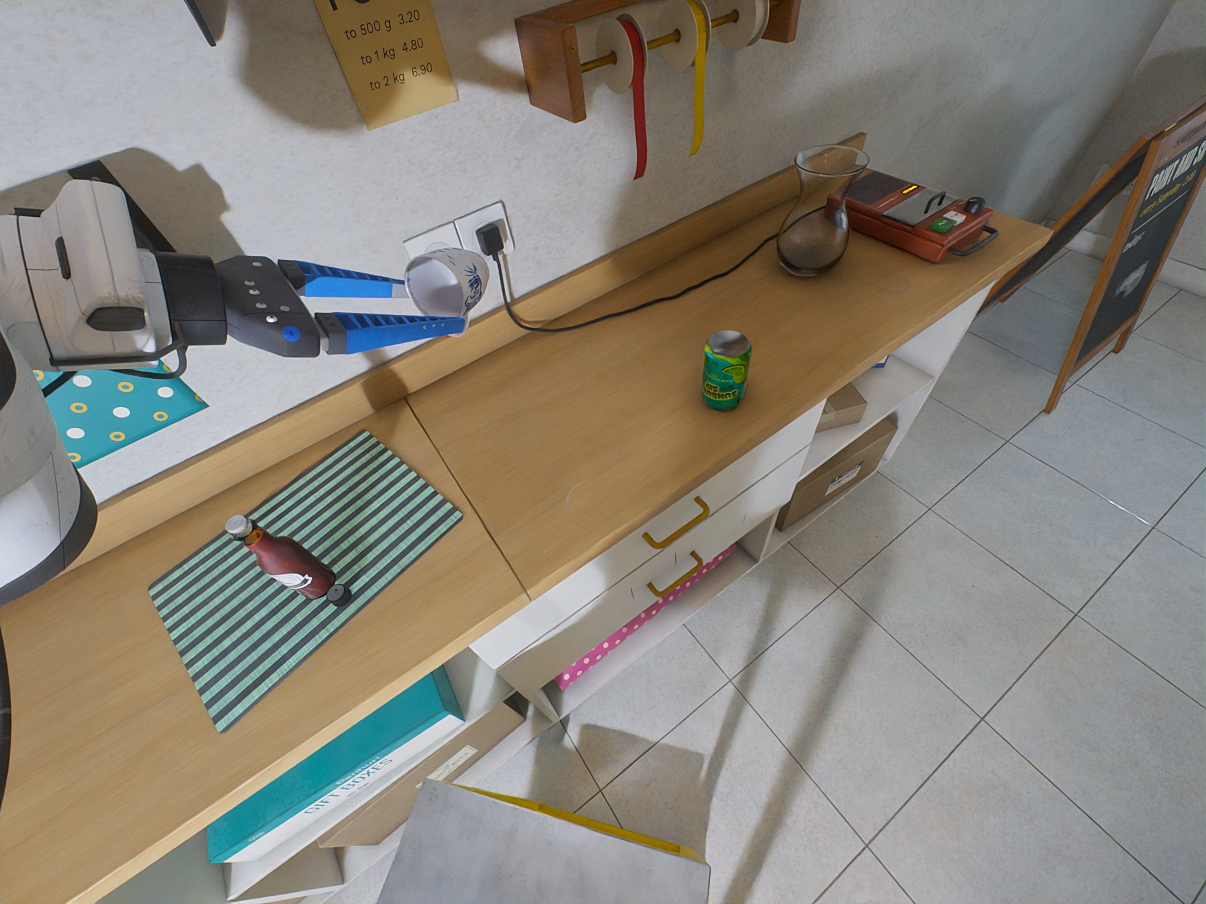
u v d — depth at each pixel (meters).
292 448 0.817
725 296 0.953
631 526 0.685
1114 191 1.620
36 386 0.239
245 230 0.618
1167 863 1.034
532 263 0.887
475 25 0.623
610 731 1.314
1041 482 1.611
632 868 0.564
